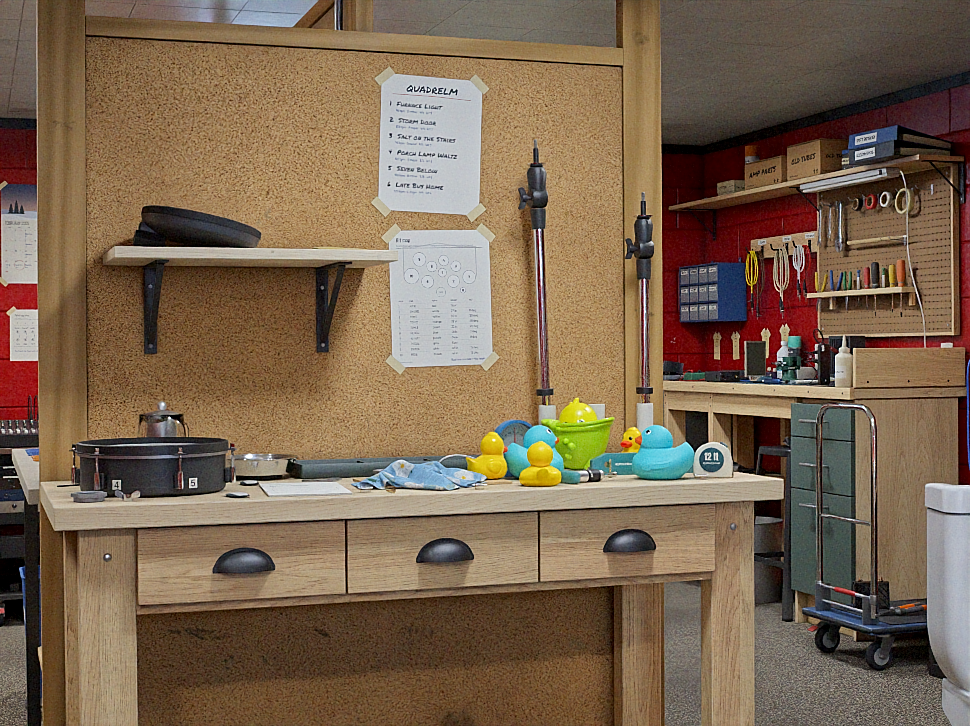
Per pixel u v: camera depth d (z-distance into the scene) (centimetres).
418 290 308.2
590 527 267.1
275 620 298.8
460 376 311.3
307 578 250.5
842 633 545.8
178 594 243.5
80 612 240.3
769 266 679.3
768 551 612.0
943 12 445.1
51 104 283.9
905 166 558.0
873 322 596.2
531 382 316.4
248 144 296.9
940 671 468.3
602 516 267.8
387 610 306.3
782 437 645.7
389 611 306.4
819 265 634.0
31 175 635.7
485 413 313.1
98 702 241.1
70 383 285.1
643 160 323.9
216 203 294.8
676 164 734.2
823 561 546.9
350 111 303.6
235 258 271.1
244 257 271.6
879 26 464.7
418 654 308.4
